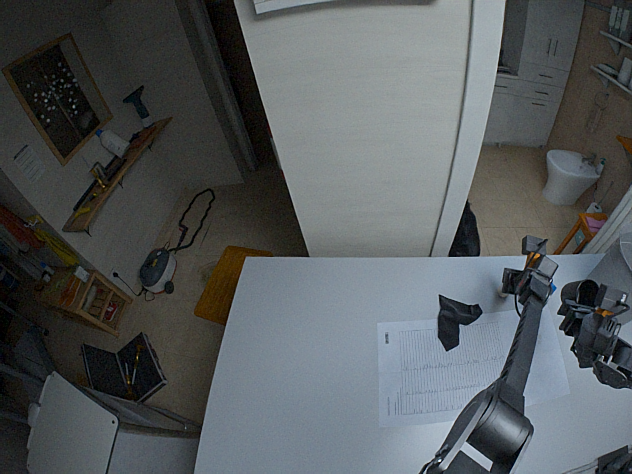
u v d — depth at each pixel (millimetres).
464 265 848
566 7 1088
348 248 1023
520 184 2008
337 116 609
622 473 241
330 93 562
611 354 314
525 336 349
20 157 852
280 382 706
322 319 814
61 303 1322
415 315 774
